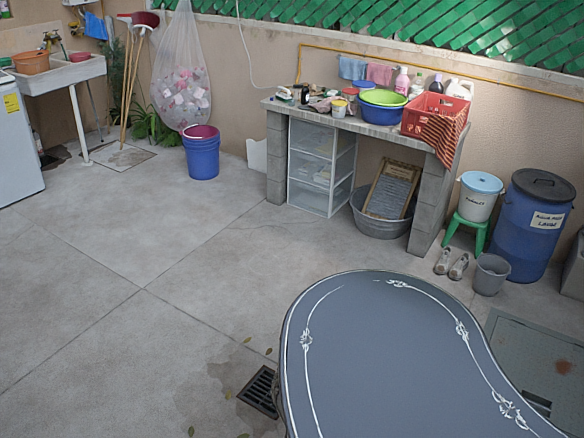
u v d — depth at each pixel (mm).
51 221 3106
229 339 2269
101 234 2995
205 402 1947
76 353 2136
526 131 2605
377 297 1426
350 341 1269
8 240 2896
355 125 2644
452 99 2645
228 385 2031
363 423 1046
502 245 2639
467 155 2890
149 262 2765
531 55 2418
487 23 2475
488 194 2651
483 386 1134
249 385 2037
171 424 1844
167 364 2116
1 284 2526
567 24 2245
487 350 1239
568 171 2564
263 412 1917
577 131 2436
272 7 3453
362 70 2951
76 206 3284
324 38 3069
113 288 2552
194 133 3679
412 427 1035
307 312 1364
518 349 2222
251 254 2866
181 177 3699
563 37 2285
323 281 1486
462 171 2960
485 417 1054
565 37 2280
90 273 2653
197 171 3611
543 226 2417
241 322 2372
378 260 2846
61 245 2874
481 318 2419
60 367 2057
